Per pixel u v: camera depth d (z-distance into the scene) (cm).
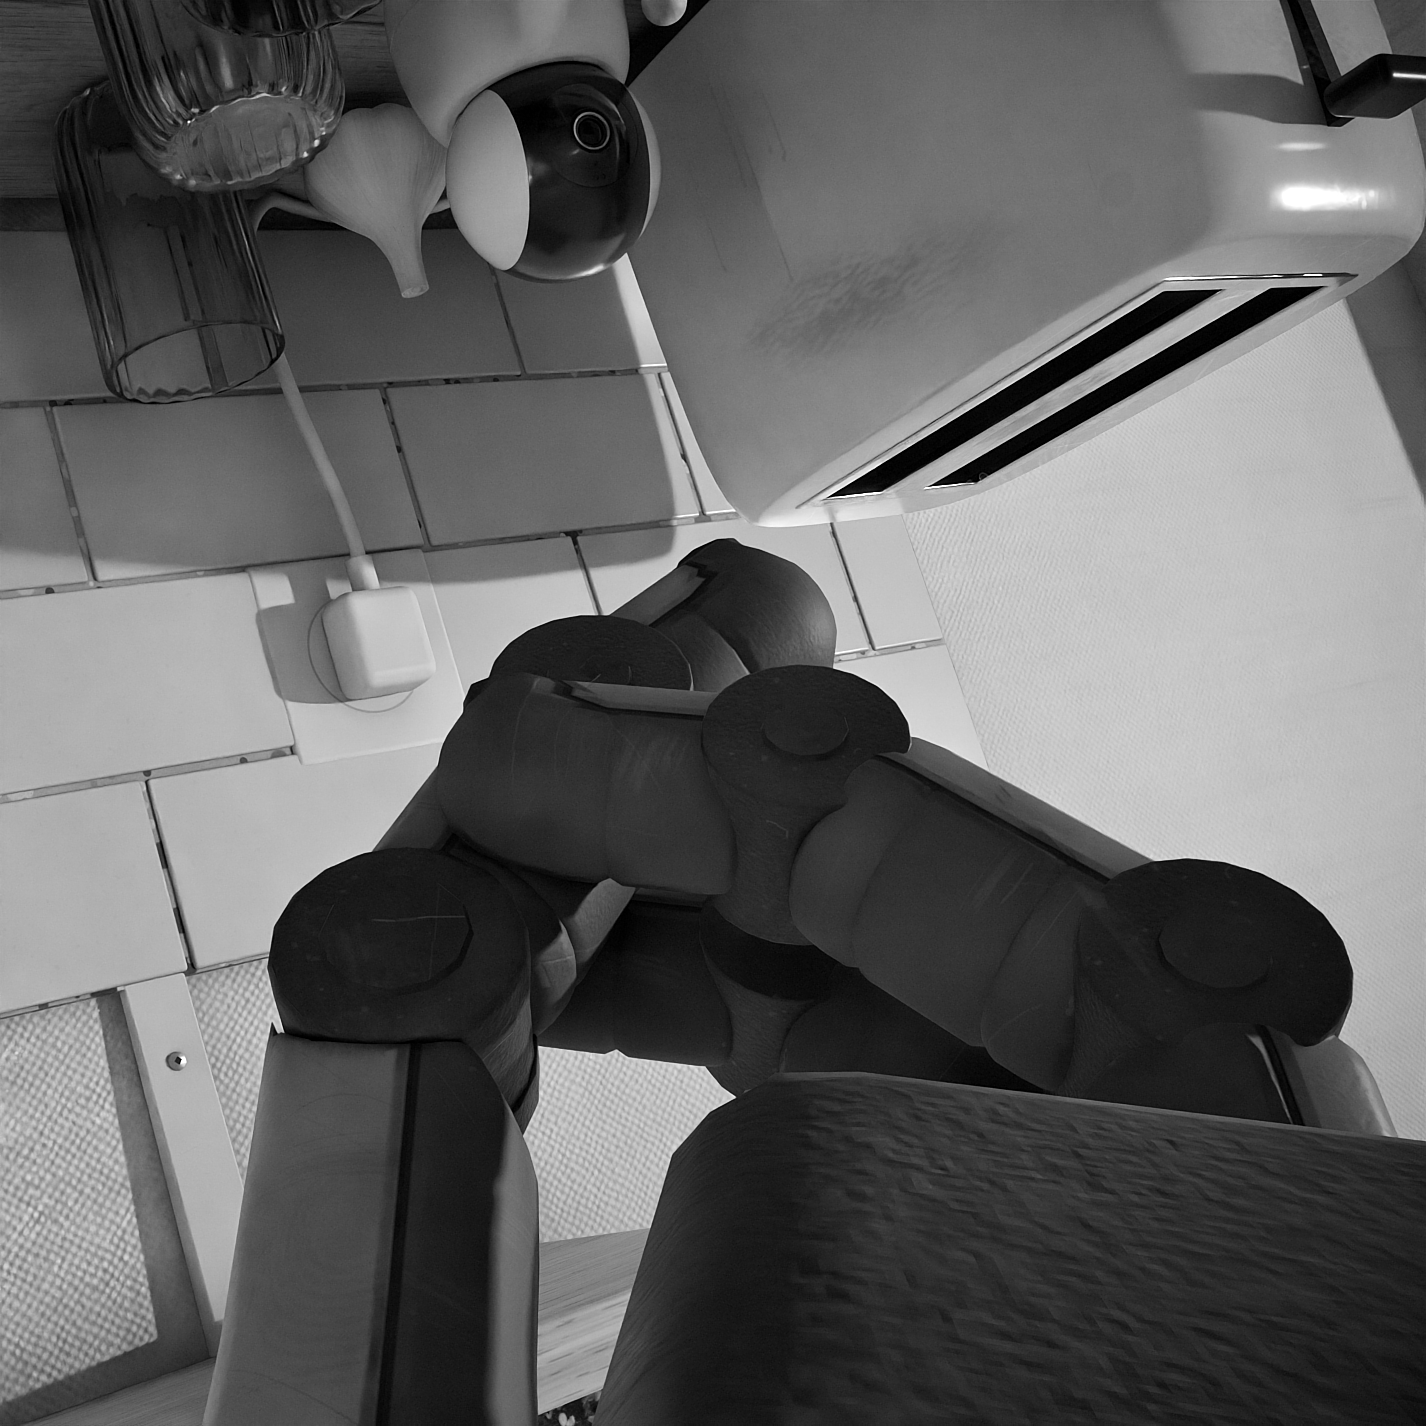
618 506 84.4
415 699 76.1
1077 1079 11.1
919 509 80.7
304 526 76.2
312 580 75.5
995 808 11.7
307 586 75.3
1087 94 57.8
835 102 65.3
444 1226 10.9
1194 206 56.8
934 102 61.8
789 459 70.5
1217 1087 10.0
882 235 64.5
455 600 78.6
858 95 64.4
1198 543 104.7
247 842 70.7
